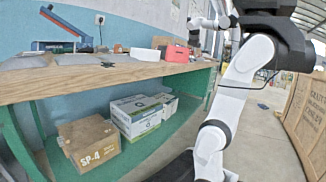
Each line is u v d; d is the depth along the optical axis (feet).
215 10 19.260
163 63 1.776
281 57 0.812
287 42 0.735
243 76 1.040
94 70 0.778
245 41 1.045
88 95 3.192
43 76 0.446
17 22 1.041
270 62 0.875
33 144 1.526
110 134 2.083
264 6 0.808
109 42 3.495
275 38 0.847
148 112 3.085
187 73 5.212
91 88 0.740
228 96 1.238
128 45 4.190
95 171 1.623
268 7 0.785
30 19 1.329
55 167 1.230
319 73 1.987
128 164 2.065
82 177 1.356
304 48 0.605
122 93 4.411
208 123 1.344
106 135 2.021
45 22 1.700
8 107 0.272
